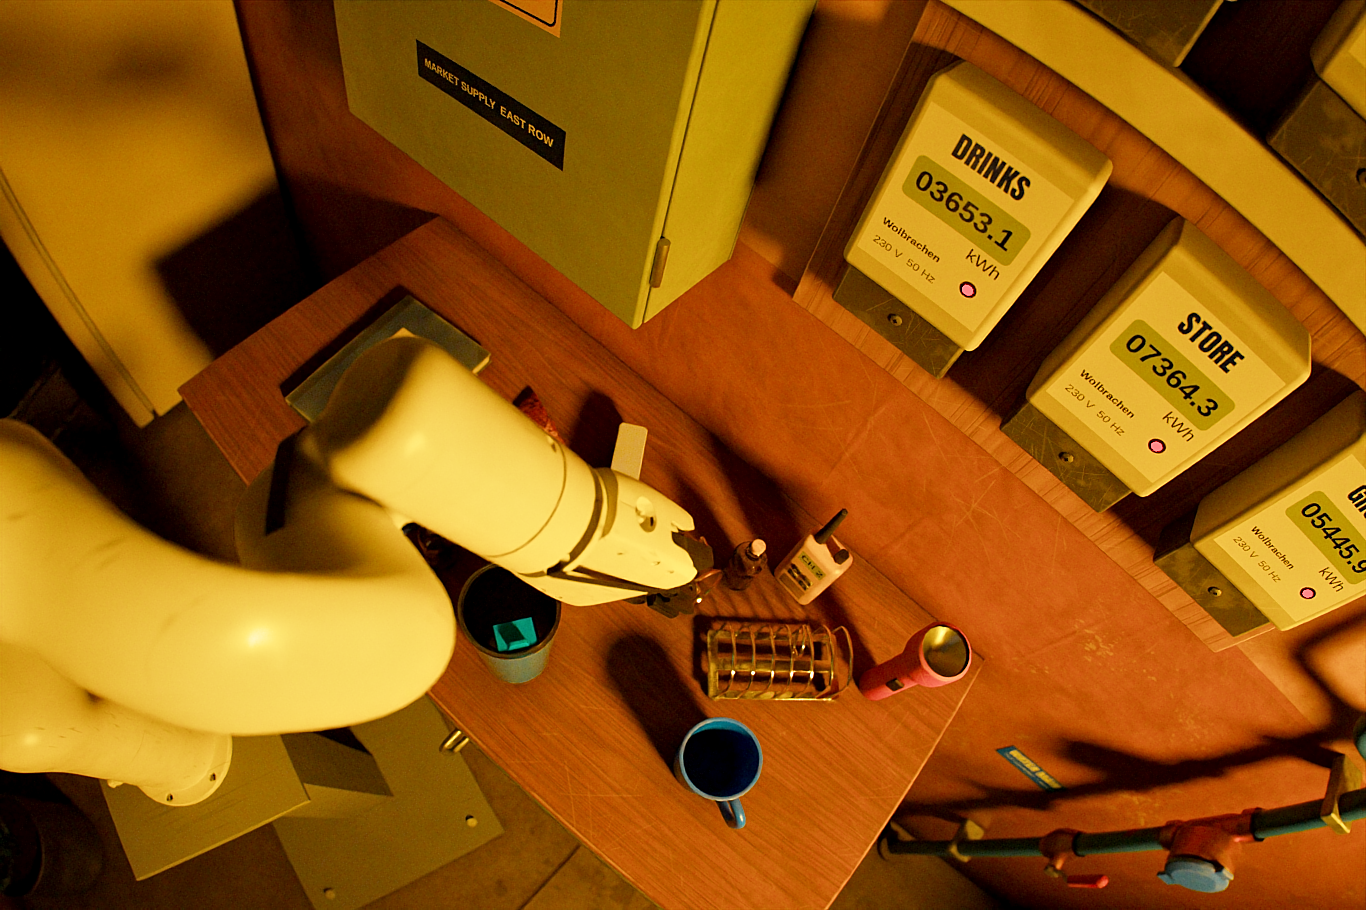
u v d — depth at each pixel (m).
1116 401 0.425
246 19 1.054
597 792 0.674
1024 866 1.162
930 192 0.426
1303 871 0.622
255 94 1.239
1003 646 0.790
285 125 1.228
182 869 1.089
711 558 0.460
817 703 0.765
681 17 0.373
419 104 0.608
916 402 0.649
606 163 0.501
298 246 1.649
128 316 1.280
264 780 0.574
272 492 0.283
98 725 0.374
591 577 0.416
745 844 0.672
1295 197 0.284
